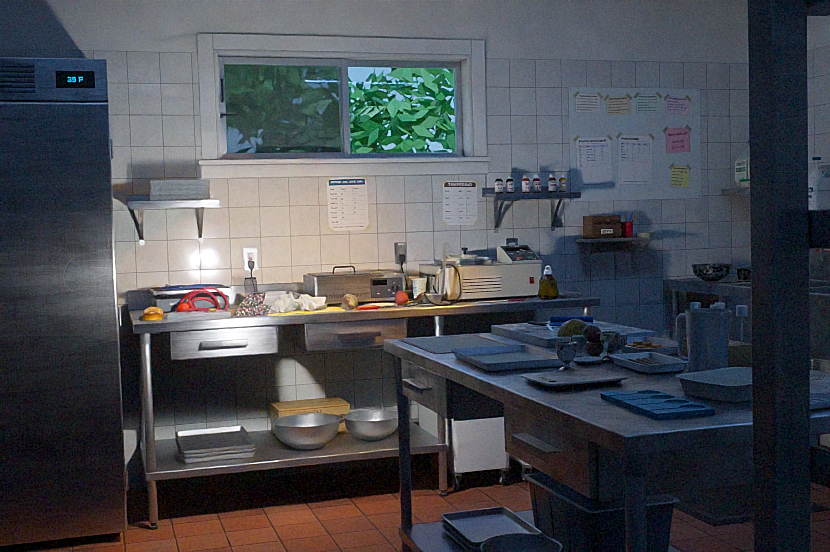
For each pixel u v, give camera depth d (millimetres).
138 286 5058
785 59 582
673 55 5896
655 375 2586
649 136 5863
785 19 581
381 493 4904
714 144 5998
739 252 6080
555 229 5717
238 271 5202
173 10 5055
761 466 606
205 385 5177
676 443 1938
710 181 6000
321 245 5324
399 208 5442
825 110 5485
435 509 4609
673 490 2125
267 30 5197
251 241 5215
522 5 5605
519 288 5053
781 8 580
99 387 4211
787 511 596
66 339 4164
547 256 5710
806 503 599
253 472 5268
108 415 4226
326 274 4982
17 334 4108
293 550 4094
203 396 5176
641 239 5693
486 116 5566
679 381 2485
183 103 5086
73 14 4918
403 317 4693
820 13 603
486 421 4887
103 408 4219
